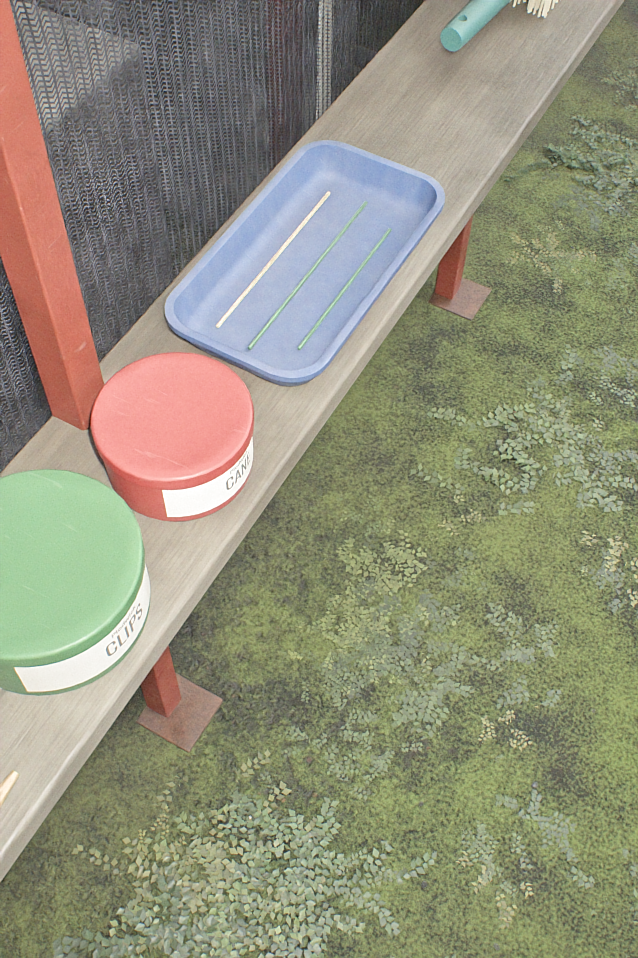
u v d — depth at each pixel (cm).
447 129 75.2
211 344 60.2
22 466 58.2
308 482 113.0
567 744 97.3
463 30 72.9
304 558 107.8
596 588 106.4
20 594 48.4
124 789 94.1
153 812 93.1
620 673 101.3
